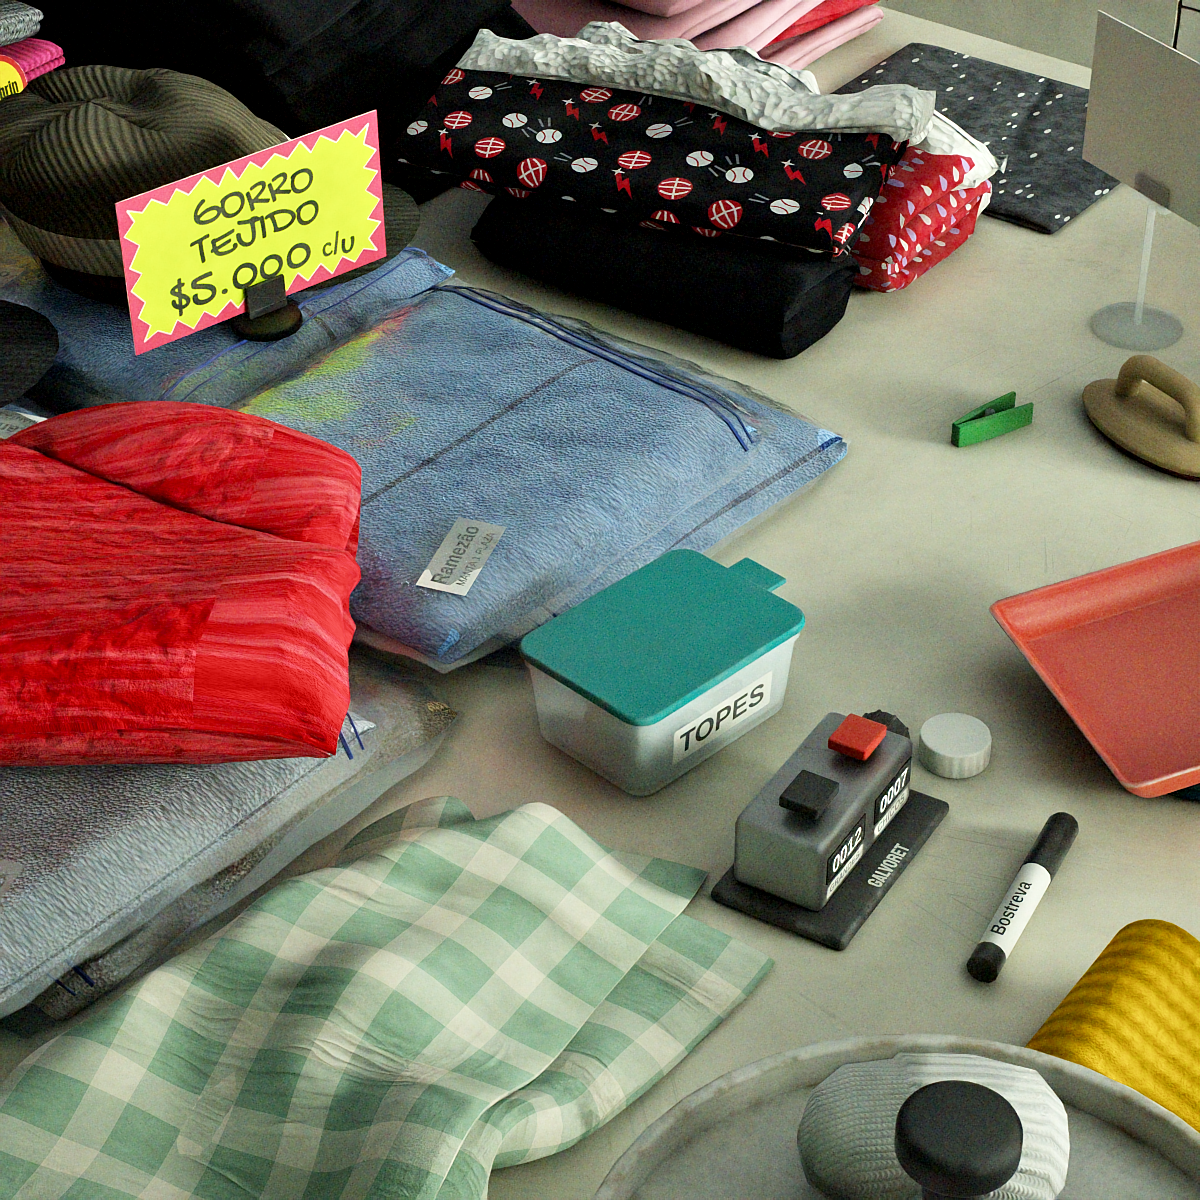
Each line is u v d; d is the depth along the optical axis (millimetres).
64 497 1439
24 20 1904
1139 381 1686
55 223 1703
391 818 1349
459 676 1491
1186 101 1686
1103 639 1468
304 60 1947
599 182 1788
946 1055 862
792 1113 901
